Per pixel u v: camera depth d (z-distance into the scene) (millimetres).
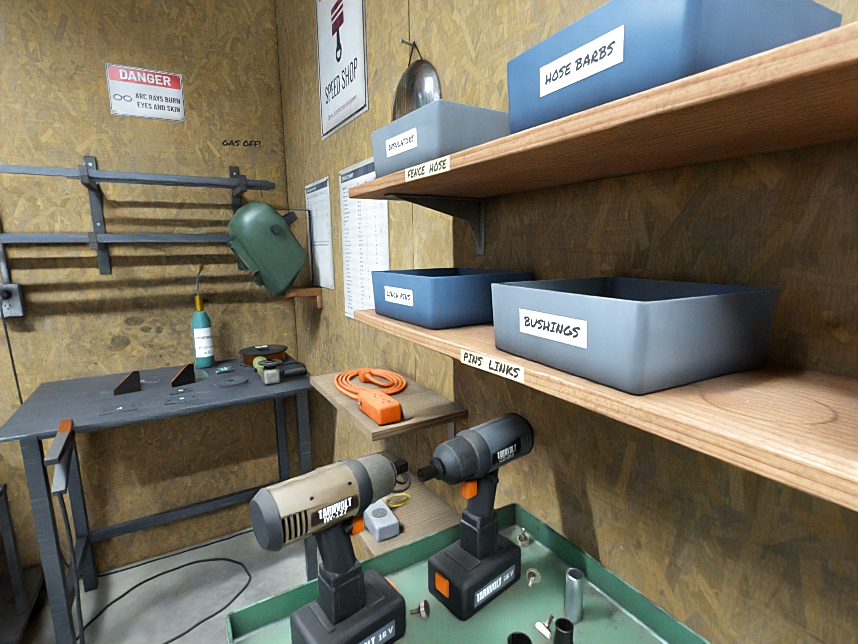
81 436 1791
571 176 561
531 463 773
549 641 544
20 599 1476
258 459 2165
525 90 422
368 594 542
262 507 435
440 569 592
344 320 1544
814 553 430
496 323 497
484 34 769
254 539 2104
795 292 423
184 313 1914
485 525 604
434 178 566
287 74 1862
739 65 252
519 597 612
